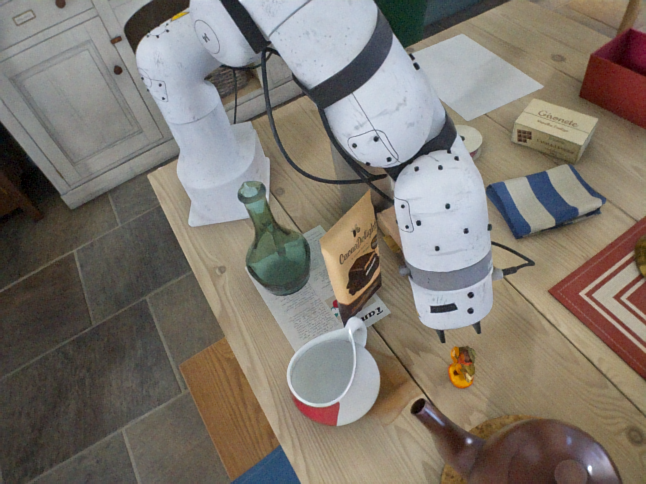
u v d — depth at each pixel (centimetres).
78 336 155.4
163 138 198.9
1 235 195.5
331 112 33.6
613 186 62.7
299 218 68.8
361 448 47.7
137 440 129.6
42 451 131.6
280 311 59.6
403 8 134.2
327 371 52.7
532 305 54.5
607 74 68.3
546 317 53.1
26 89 157.1
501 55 85.7
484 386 49.4
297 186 72.9
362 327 48.0
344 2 29.9
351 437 48.6
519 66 82.7
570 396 47.1
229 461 78.9
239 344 57.7
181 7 208.1
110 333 154.0
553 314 53.0
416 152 35.0
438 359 52.2
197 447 125.8
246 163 66.8
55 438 133.6
